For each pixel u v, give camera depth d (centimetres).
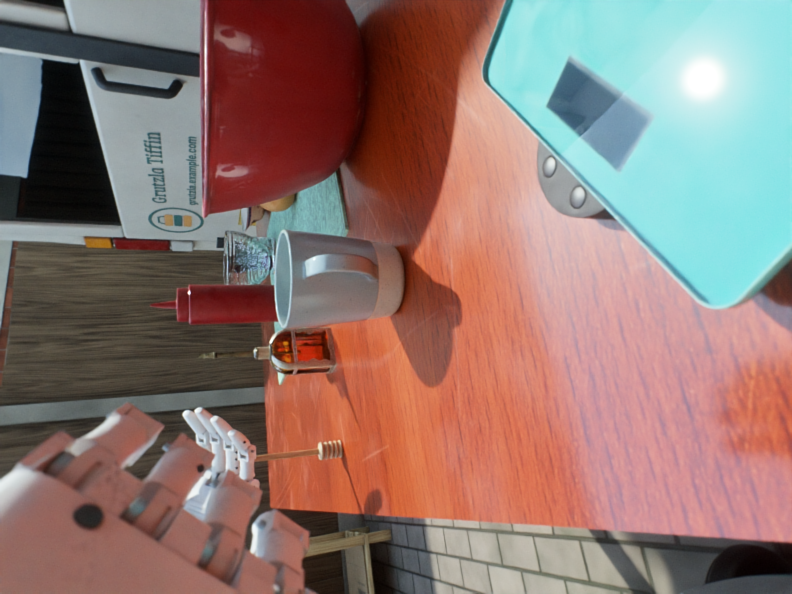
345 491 56.6
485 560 165.1
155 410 264.1
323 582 264.5
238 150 41.9
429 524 204.4
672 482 17.9
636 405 19.3
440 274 34.7
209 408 276.5
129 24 96.9
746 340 15.5
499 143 27.9
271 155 44.0
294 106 42.3
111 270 285.5
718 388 16.3
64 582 8.8
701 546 94.8
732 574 74.1
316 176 50.6
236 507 14.9
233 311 67.6
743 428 15.6
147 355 276.2
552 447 23.9
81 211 181.1
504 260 27.5
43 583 8.5
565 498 23.1
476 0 30.2
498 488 28.1
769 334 14.9
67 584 8.8
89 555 9.5
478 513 30.1
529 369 25.5
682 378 17.5
